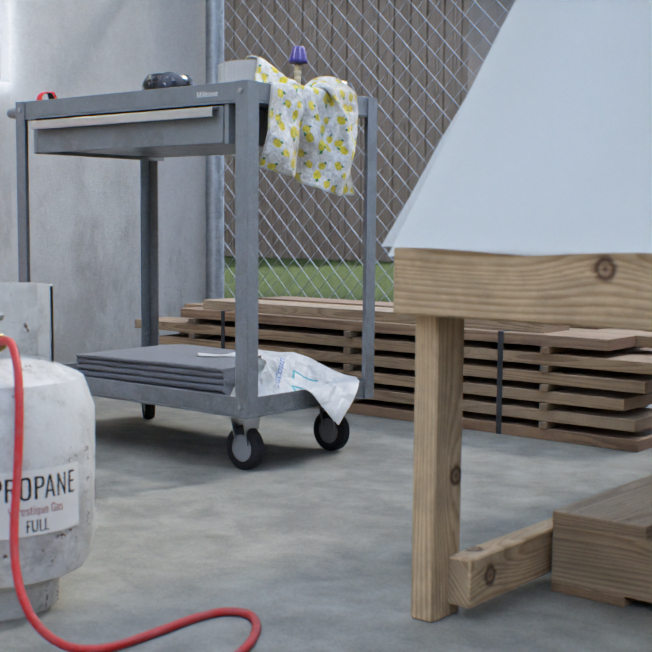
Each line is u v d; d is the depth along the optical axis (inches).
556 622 66.39
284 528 86.40
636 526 68.11
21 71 155.31
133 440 120.81
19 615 66.39
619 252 55.20
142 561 77.72
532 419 123.74
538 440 122.54
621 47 64.68
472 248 60.53
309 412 139.59
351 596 70.74
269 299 158.87
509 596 70.97
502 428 126.08
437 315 62.53
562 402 121.32
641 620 66.83
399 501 95.09
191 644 62.49
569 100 63.67
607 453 115.82
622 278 55.69
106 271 168.55
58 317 162.67
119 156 126.99
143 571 75.49
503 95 66.40
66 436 65.31
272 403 105.15
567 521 70.93
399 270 63.84
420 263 62.94
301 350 143.27
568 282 57.49
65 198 162.17
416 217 63.73
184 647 62.04
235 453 107.08
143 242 134.22
